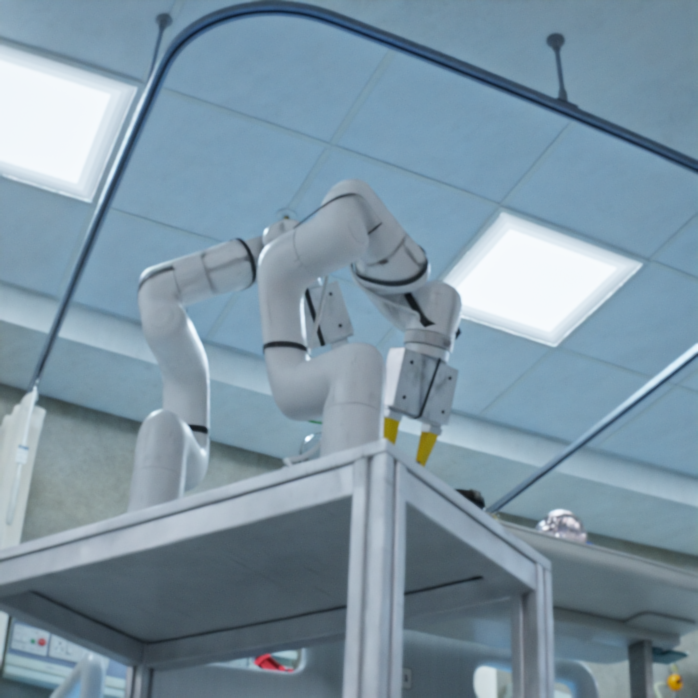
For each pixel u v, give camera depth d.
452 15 2.728
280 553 1.361
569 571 1.722
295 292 1.593
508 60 2.842
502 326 4.088
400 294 1.751
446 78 3.108
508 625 1.938
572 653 2.066
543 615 1.324
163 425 1.636
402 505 1.125
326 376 1.472
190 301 1.825
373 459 1.136
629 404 3.700
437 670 2.004
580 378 4.359
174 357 1.782
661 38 2.739
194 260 1.812
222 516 1.229
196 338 1.808
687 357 3.456
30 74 3.142
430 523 1.180
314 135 3.323
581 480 4.752
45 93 3.206
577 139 3.278
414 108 3.212
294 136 3.326
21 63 3.105
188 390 1.823
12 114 3.281
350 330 1.833
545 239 3.666
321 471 1.173
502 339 4.162
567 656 2.082
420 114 3.231
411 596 1.445
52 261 3.891
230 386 4.236
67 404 4.393
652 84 2.874
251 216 3.646
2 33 3.013
